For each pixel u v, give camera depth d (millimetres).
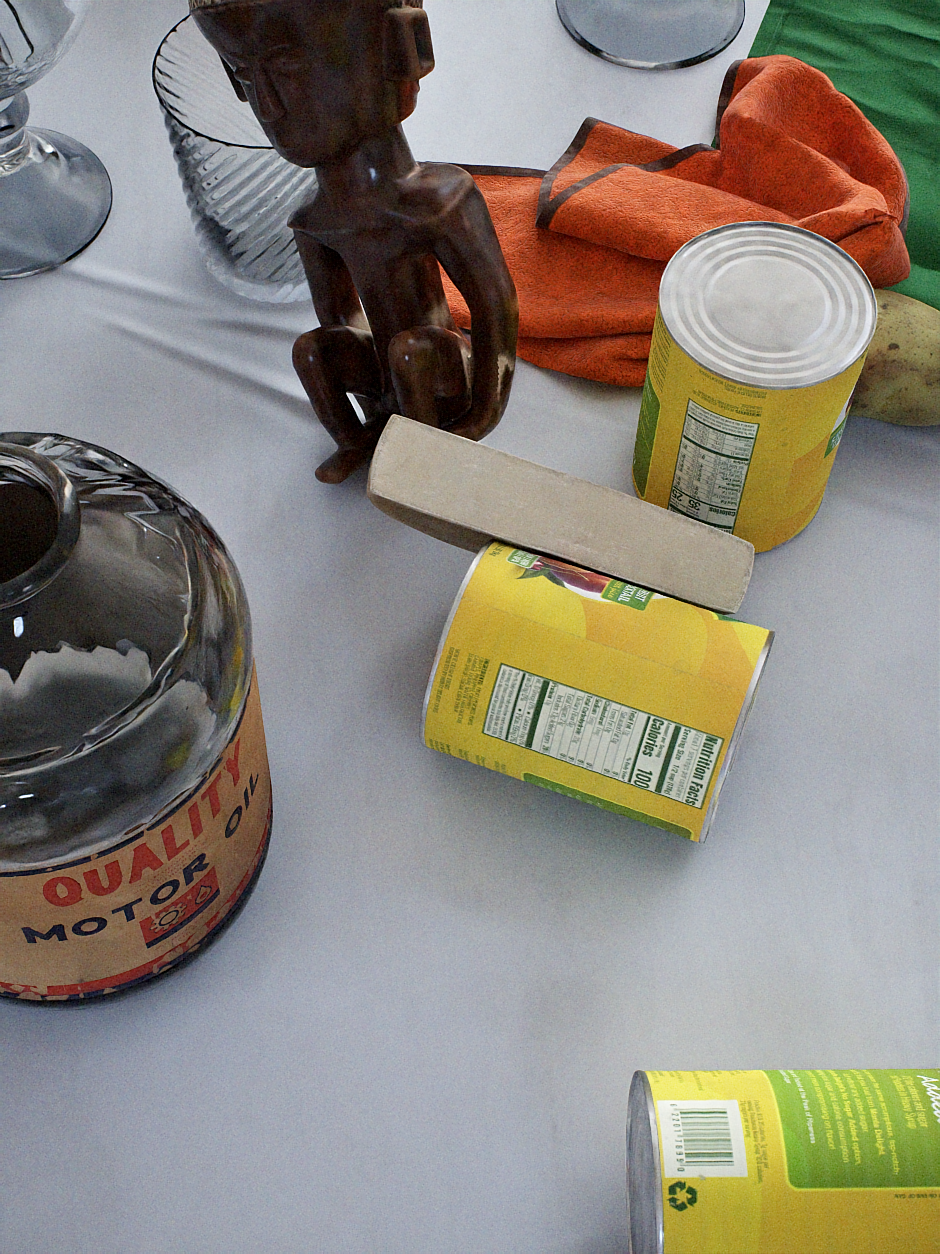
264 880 657
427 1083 620
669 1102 546
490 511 654
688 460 695
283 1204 599
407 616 715
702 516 717
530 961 644
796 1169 532
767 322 663
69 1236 592
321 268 730
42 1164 604
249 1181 602
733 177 817
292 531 735
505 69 873
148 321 788
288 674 701
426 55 657
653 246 778
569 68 874
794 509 717
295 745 685
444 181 687
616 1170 607
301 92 652
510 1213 599
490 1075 622
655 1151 533
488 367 711
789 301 668
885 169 822
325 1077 621
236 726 553
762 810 676
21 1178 601
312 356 717
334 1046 626
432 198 682
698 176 830
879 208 746
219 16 643
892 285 786
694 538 670
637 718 618
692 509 716
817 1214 528
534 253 798
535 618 628
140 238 813
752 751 688
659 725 616
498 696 627
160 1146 607
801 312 665
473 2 896
